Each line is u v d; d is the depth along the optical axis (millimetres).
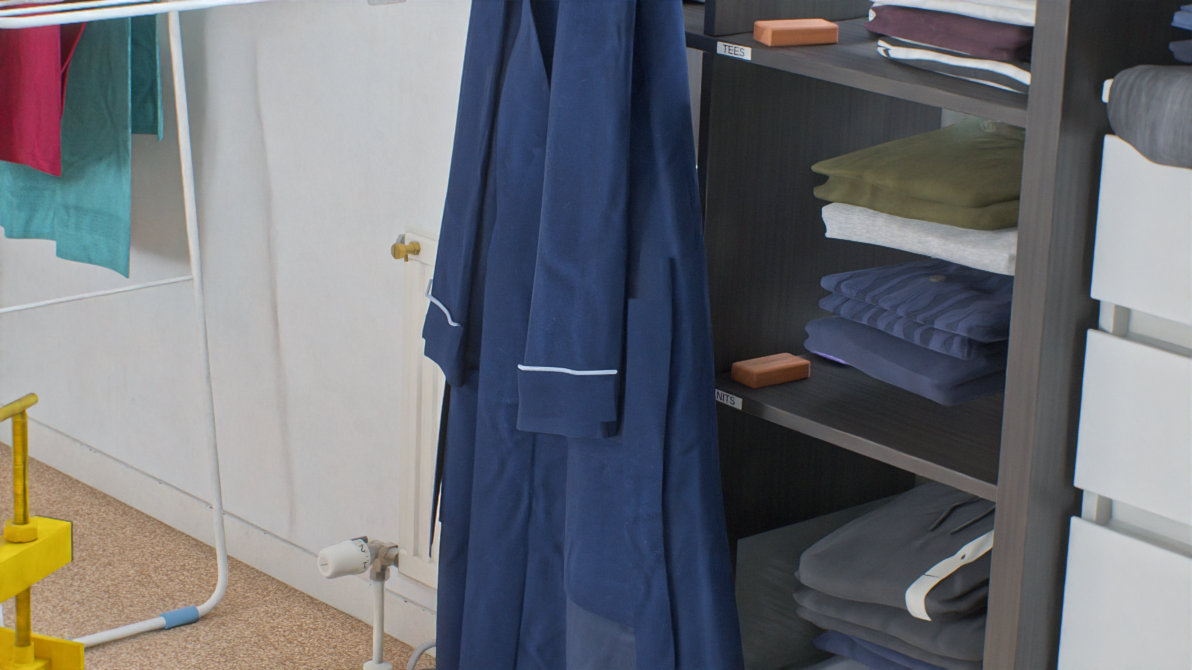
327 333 4244
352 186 4143
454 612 3136
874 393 2946
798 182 3001
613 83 2759
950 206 2714
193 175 4441
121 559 4481
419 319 3902
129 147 4273
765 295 3007
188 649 4151
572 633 2955
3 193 4564
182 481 4600
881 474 3198
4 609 4269
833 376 2997
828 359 3055
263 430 4408
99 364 4732
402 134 4037
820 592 2922
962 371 2723
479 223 2962
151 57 4323
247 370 4414
